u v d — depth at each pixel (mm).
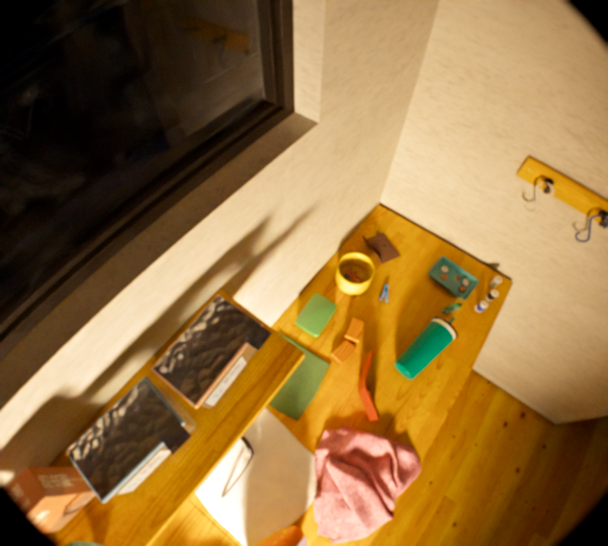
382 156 1016
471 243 1191
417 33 698
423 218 1257
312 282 1150
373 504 789
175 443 413
